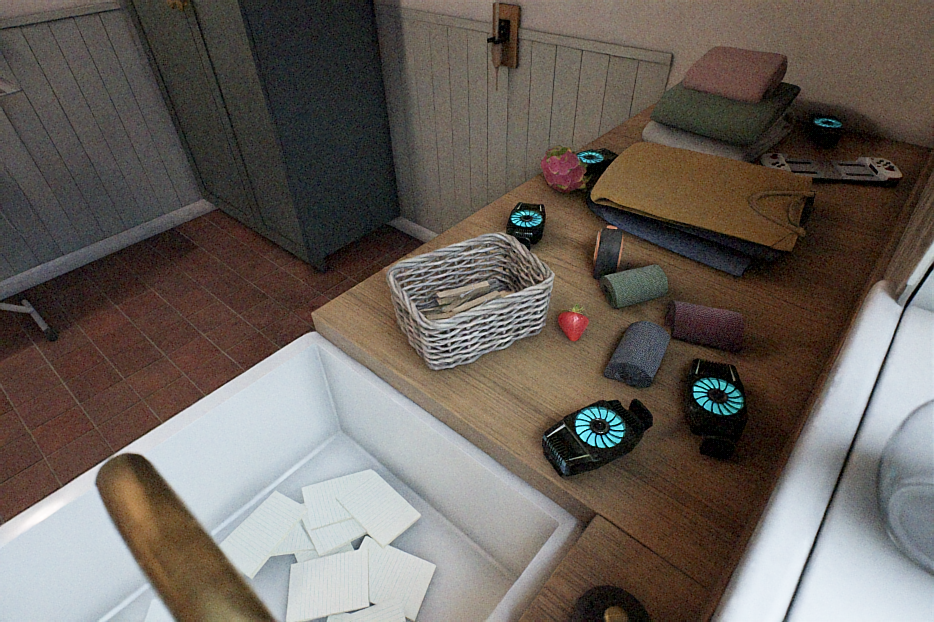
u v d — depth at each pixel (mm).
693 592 465
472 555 747
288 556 753
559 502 566
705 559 486
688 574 478
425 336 636
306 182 2116
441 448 671
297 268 2431
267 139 1978
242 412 733
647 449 578
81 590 654
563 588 470
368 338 726
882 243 868
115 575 683
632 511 524
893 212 941
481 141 1999
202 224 2757
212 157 2443
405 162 2370
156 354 2021
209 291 2321
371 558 728
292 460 855
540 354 694
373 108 2213
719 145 1068
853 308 721
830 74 1194
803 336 707
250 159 2184
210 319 2170
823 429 342
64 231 2390
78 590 650
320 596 690
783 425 598
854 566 276
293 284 2344
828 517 298
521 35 1649
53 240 2373
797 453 333
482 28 1731
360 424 834
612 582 473
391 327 742
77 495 601
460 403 635
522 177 1955
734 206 863
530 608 459
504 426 607
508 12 1630
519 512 614
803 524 294
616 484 547
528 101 1765
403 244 2562
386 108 2266
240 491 793
